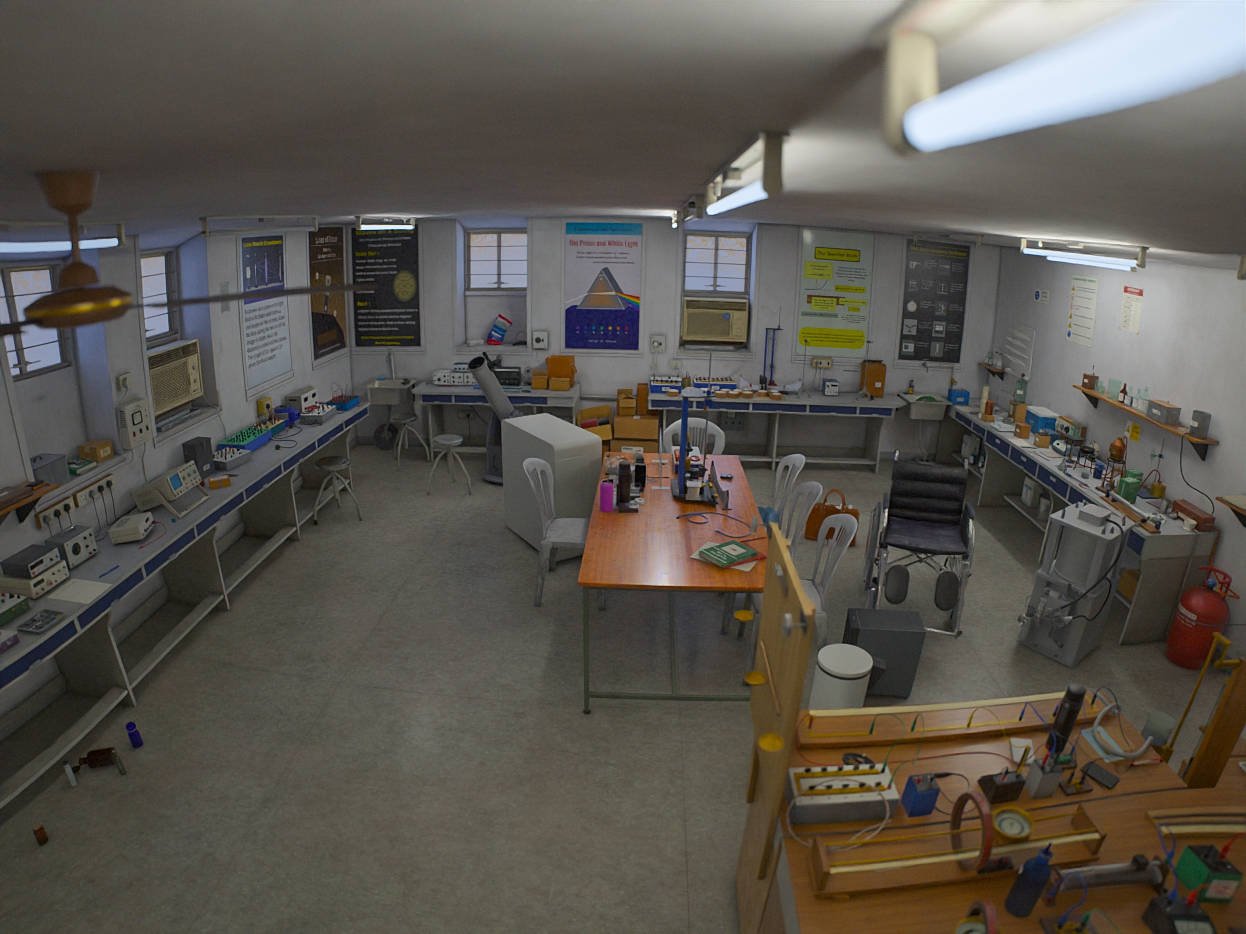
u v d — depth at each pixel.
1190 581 3.543
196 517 3.612
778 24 0.473
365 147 1.167
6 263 2.798
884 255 6.702
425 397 6.785
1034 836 1.486
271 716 3.078
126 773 2.484
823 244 6.696
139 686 3.102
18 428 2.684
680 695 3.288
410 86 0.696
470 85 0.715
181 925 1.859
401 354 7.176
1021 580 4.629
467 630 4.027
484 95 0.776
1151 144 0.658
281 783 2.639
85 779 2.405
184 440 4.260
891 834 1.603
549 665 3.724
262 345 5.312
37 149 0.732
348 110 0.798
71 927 1.827
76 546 2.868
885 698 3.417
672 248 6.774
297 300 5.889
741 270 7.177
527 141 1.212
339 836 2.402
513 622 4.140
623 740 3.142
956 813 1.517
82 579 2.769
